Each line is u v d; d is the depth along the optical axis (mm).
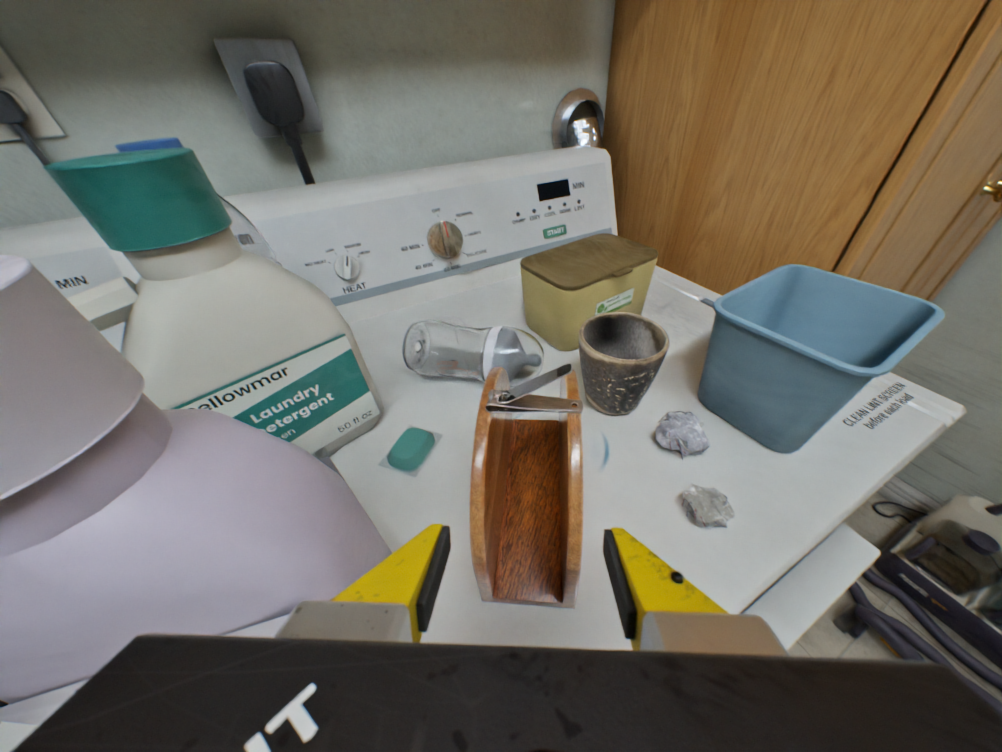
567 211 661
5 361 85
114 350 116
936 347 989
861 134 460
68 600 104
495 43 650
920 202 515
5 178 471
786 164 544
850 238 511
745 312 357
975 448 987
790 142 530
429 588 77
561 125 784
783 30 495
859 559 365
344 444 354
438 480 320
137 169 188
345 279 527
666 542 268
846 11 436
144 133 507
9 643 108
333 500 179
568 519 191
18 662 116
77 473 102
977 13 359
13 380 87
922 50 395
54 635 112
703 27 582
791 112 517
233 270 239
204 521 122
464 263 600
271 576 137
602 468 321
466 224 585
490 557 221
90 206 190
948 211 597
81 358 101
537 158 632
